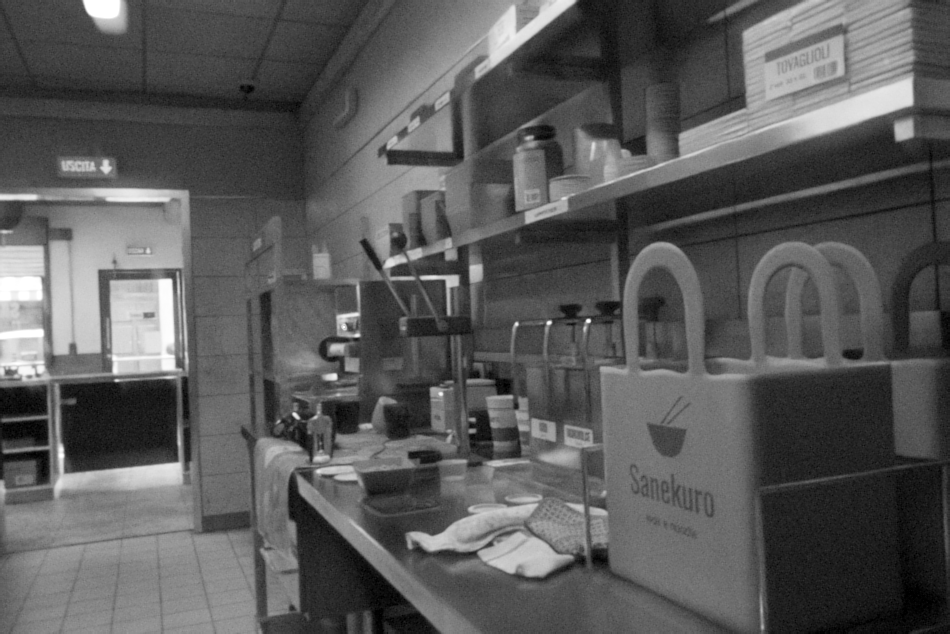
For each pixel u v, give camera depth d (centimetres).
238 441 514.3
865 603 78.7
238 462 513.9
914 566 86.4
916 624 78.1
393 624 189.1
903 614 80.8
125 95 495.8
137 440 704.6
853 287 124.1
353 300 290.0
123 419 701.0
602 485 148.9
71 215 1005.5
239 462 514.1
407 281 263.5
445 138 231.8
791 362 93.9
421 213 228.6
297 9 381.9
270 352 444.5
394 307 261.3
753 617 74.6
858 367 79.5
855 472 75.9
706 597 81.1
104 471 764.8
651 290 173.5
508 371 236.8
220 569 422.8
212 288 511.2
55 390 671.4
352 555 193.5
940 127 82.0
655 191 123.1
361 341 257.2
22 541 503.5
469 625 83.5
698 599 82.2
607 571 99.0
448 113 204.9
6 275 972.9
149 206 1037.3
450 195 203.4
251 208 521.7
